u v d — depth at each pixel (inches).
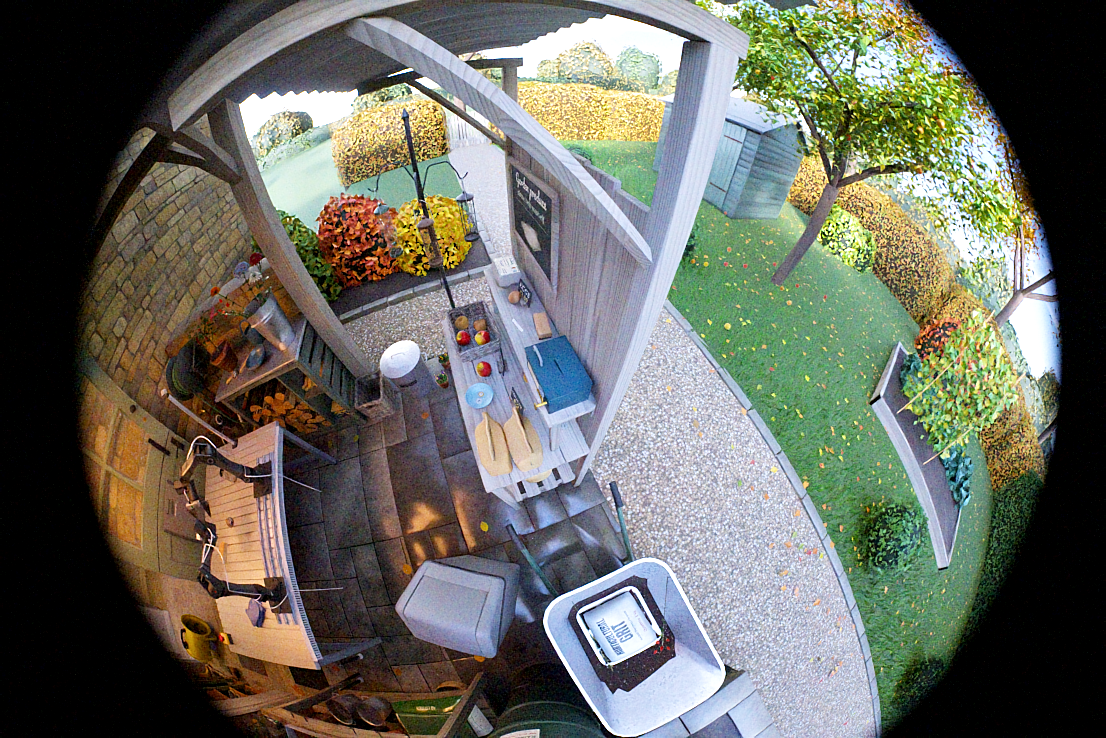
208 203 35.76
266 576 21.08
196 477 24.93
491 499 63.34
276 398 51.66
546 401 29.07
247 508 28.12
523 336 36.92
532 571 53.43
